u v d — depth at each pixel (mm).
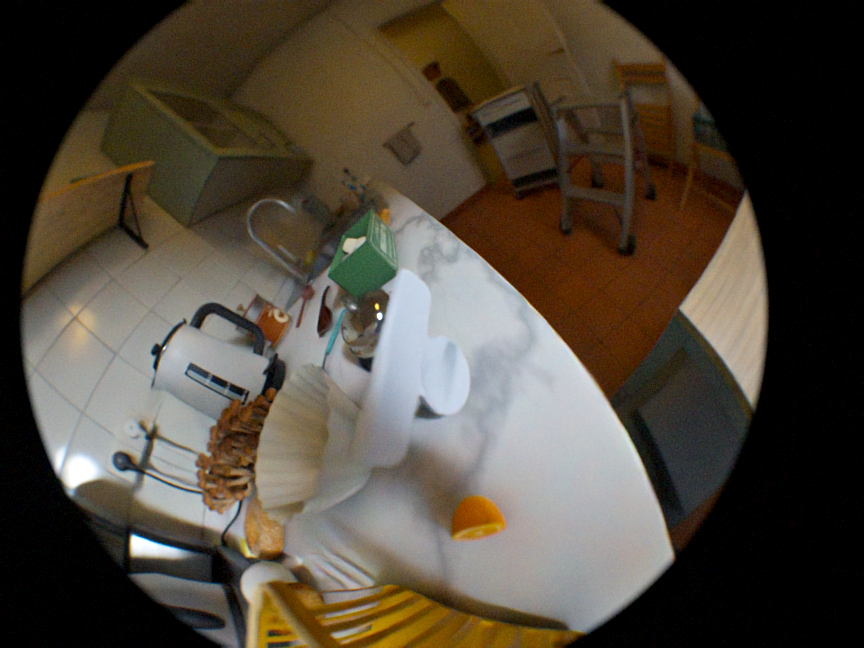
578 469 53
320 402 172
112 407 137
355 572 72
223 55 428
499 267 1282
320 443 168
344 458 97
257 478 112
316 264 799
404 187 1824
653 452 212
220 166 435
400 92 1214
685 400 178
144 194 286
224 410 169
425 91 1217
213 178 449
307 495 114
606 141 868
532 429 78
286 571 77
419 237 274
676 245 413
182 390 207
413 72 1076
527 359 100
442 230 242
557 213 1130
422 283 121
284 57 793
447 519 75
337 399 115
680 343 86
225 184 556
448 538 67
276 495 105
